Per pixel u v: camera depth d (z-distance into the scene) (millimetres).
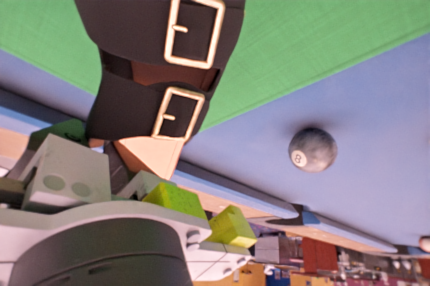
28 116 261
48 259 58
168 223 79
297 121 283
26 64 237
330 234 835
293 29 171
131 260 60
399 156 340
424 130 276
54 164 74
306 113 267
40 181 66
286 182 492
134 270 58
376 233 974
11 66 242
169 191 92
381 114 256
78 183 76
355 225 859
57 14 178
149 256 63
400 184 441
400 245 1288
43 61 226
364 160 363
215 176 459
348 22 162
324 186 493
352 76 210
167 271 63
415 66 195
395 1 148
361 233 932
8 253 63
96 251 59
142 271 59
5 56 229
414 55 185
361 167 388
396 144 310
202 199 520
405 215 651
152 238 68
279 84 224
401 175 402
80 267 56
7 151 352
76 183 75
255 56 196
